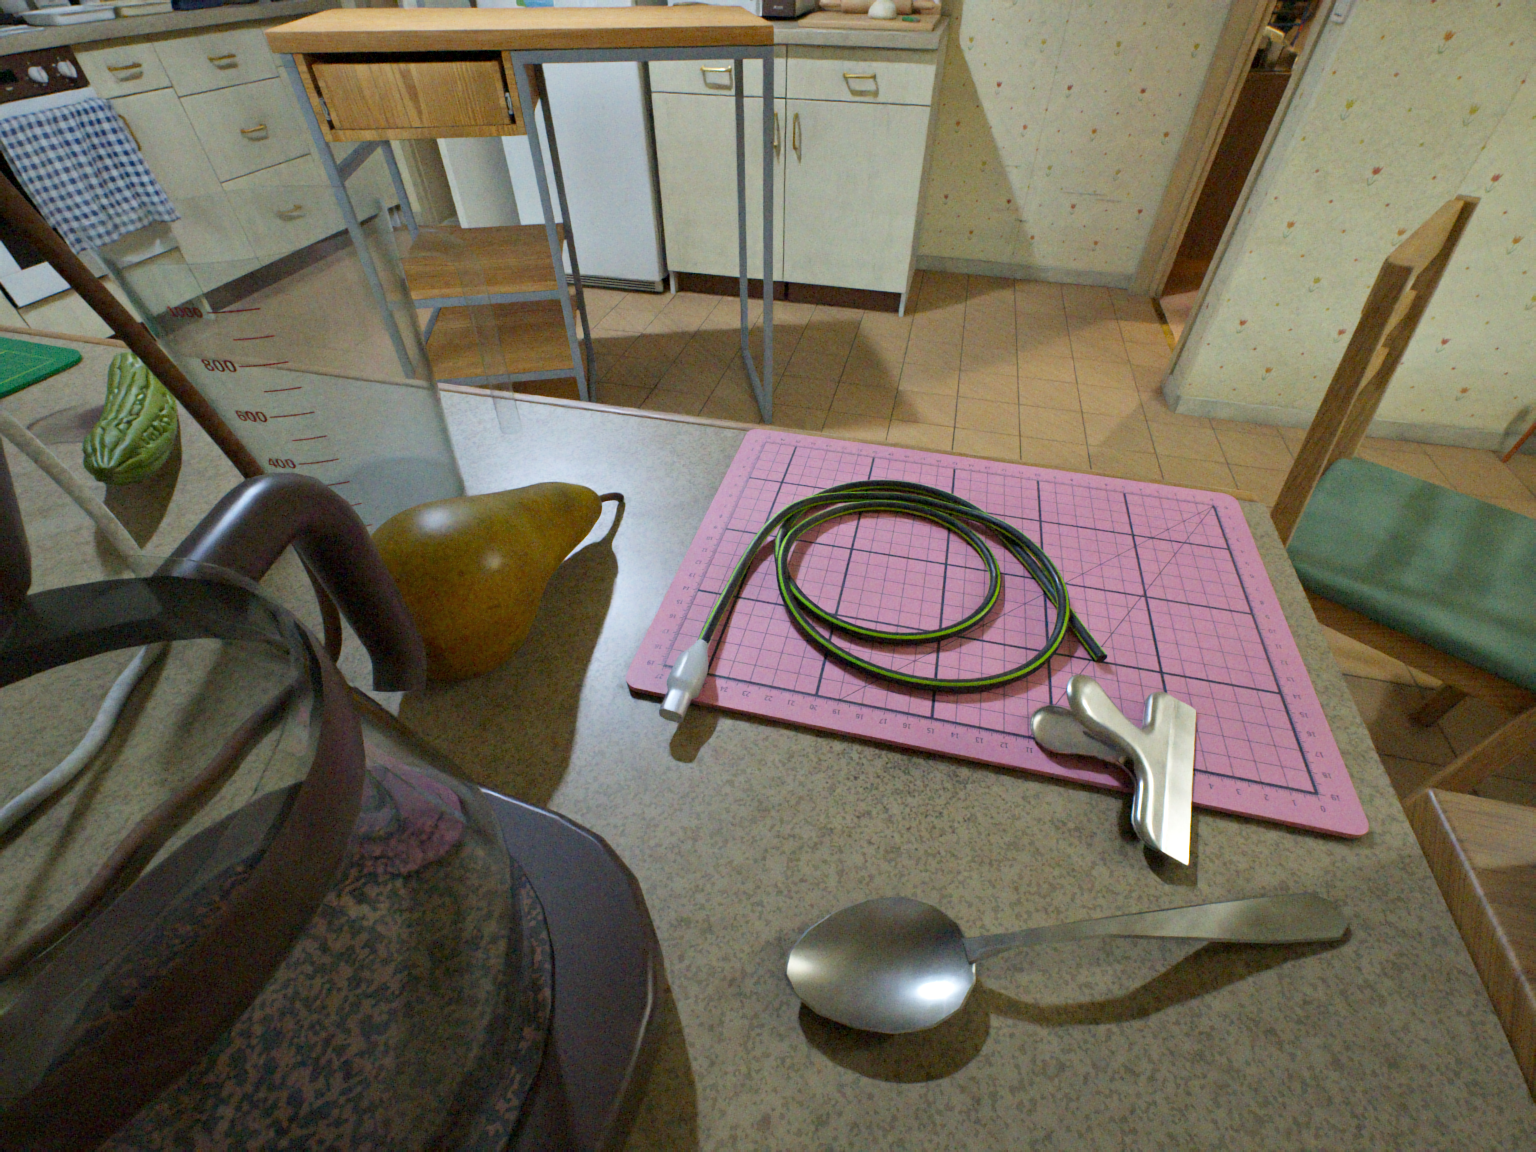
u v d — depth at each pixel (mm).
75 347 547
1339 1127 196
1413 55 1587
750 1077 203
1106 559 365
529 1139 167
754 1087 202
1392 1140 193
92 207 2214
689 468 429
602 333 2668
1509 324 1886
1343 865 250
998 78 2649
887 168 2429
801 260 2714
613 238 2786
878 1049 209
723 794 270
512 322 2129
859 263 2669
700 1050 208
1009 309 2853
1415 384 2039
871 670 304
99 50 2241
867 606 339
